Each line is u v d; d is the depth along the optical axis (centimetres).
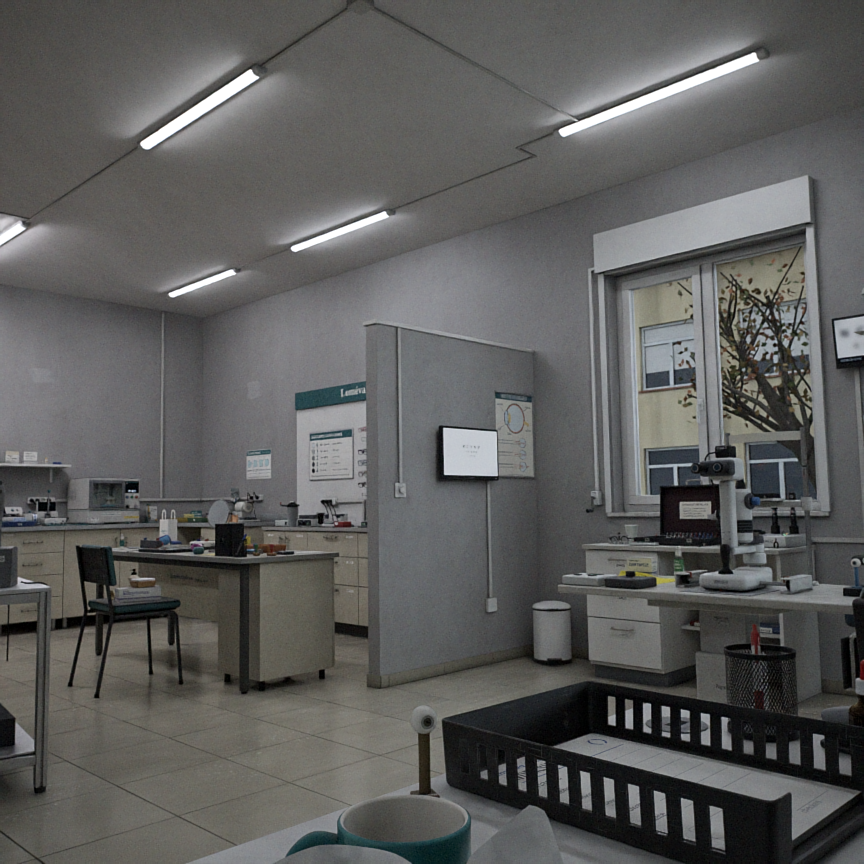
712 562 492.5
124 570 768.6
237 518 761.3
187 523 788.2
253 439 841.9
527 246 606.6
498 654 546.9
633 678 479.9
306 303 790.9
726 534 251.9
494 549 552.9
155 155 498.0
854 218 449.7
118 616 472.6
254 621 475.3
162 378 880.2
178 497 886.0
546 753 74.6
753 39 382.6
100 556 477.4
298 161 509.9
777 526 458.9
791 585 238.9
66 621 734.2
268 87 419.5
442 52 389.5
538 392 593.0
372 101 435.7
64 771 331.9
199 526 772.7
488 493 549.9
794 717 83.7
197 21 361.7
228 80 412.0
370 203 582.6
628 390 552.0
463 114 451.8
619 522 541.7
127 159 503.1
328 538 687.0
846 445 446.8
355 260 717.2
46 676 310.9
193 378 908.7
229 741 370.9
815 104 446.6
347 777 319.1
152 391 873.5
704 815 63.6
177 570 580.1
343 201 578.0
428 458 514.6
